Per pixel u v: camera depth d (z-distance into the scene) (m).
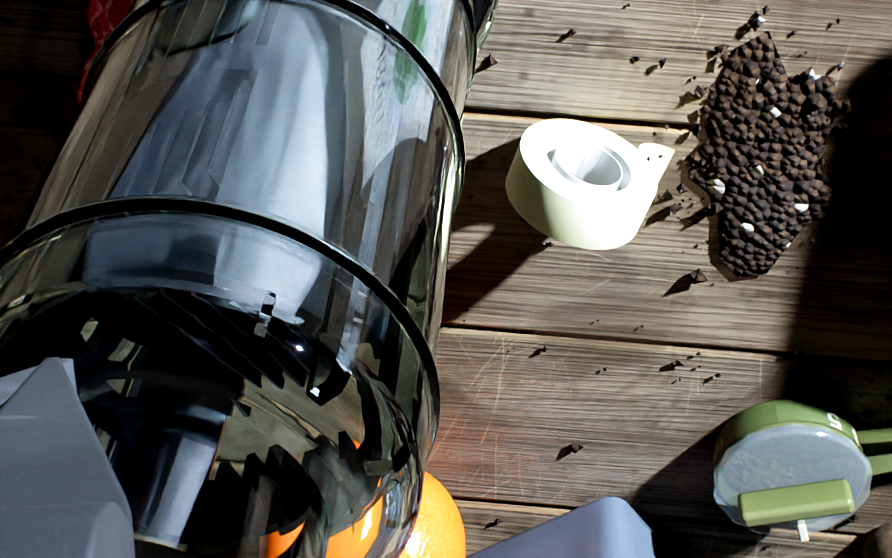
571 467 0.656
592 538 0.641
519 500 0.673
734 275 0.572
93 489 0.115
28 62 0.528
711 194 0.545
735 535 0.678
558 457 0.652
